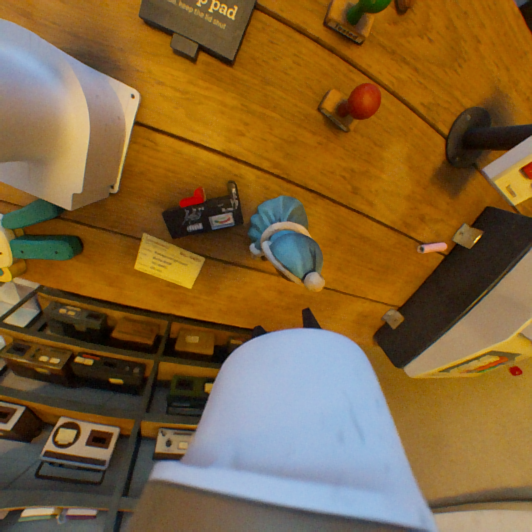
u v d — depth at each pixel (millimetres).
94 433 838
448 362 316
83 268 298
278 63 188
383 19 167
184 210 243
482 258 300
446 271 356
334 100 199
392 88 206
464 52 184
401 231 321
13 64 94
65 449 729
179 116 206
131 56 169
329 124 225
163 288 336
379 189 277
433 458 535
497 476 389
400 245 337
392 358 417
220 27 157
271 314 400
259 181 256
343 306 411
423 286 394
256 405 51
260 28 169
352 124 214
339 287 378
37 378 1001
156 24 150
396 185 275
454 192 289
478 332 285
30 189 163
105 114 161
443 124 231
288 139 231
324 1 158
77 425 828
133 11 148
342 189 272
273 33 172
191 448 53
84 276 306
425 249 328
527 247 241
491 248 289
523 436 374
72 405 810
